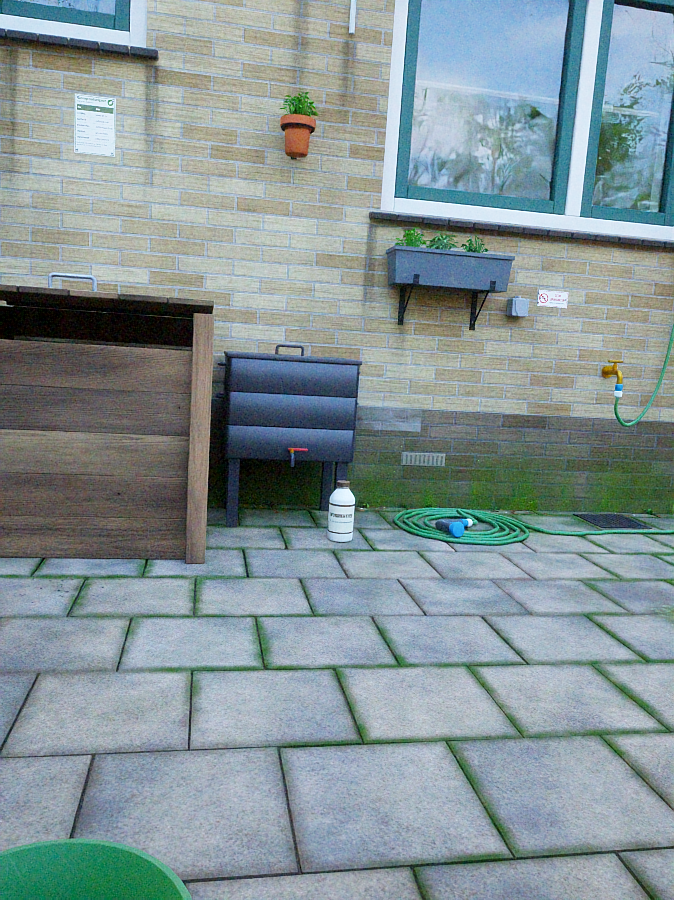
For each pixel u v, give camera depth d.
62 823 1.005
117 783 1.103
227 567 2.187
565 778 1.193
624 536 2.921
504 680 1.543
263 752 1.210
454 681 1.520
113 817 1.024
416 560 2.391
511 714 1.397
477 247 2.912
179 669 1.497
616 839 1.048
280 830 1.019
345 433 2.658
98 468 2.146
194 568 2.157
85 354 2.089
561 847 1.023
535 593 2.134
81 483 2.144
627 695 1.521
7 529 2.127
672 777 1.216
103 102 2.730
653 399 3.264
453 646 1.706
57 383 2.088
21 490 2.117
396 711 1.377
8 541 2.133
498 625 1.858
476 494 3.249
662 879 0.972
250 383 2.568
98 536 2.177
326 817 1.055
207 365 2.112
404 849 0.998
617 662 1.682
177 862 0.944
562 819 1.086
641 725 1.386
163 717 1.302
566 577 2.312
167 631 1.685
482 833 1.042
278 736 1.263
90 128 2.737
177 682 1.437
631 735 1.346
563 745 1.295
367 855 0.982
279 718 1.325
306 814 1.060
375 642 1.700
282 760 1.198
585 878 0.964
